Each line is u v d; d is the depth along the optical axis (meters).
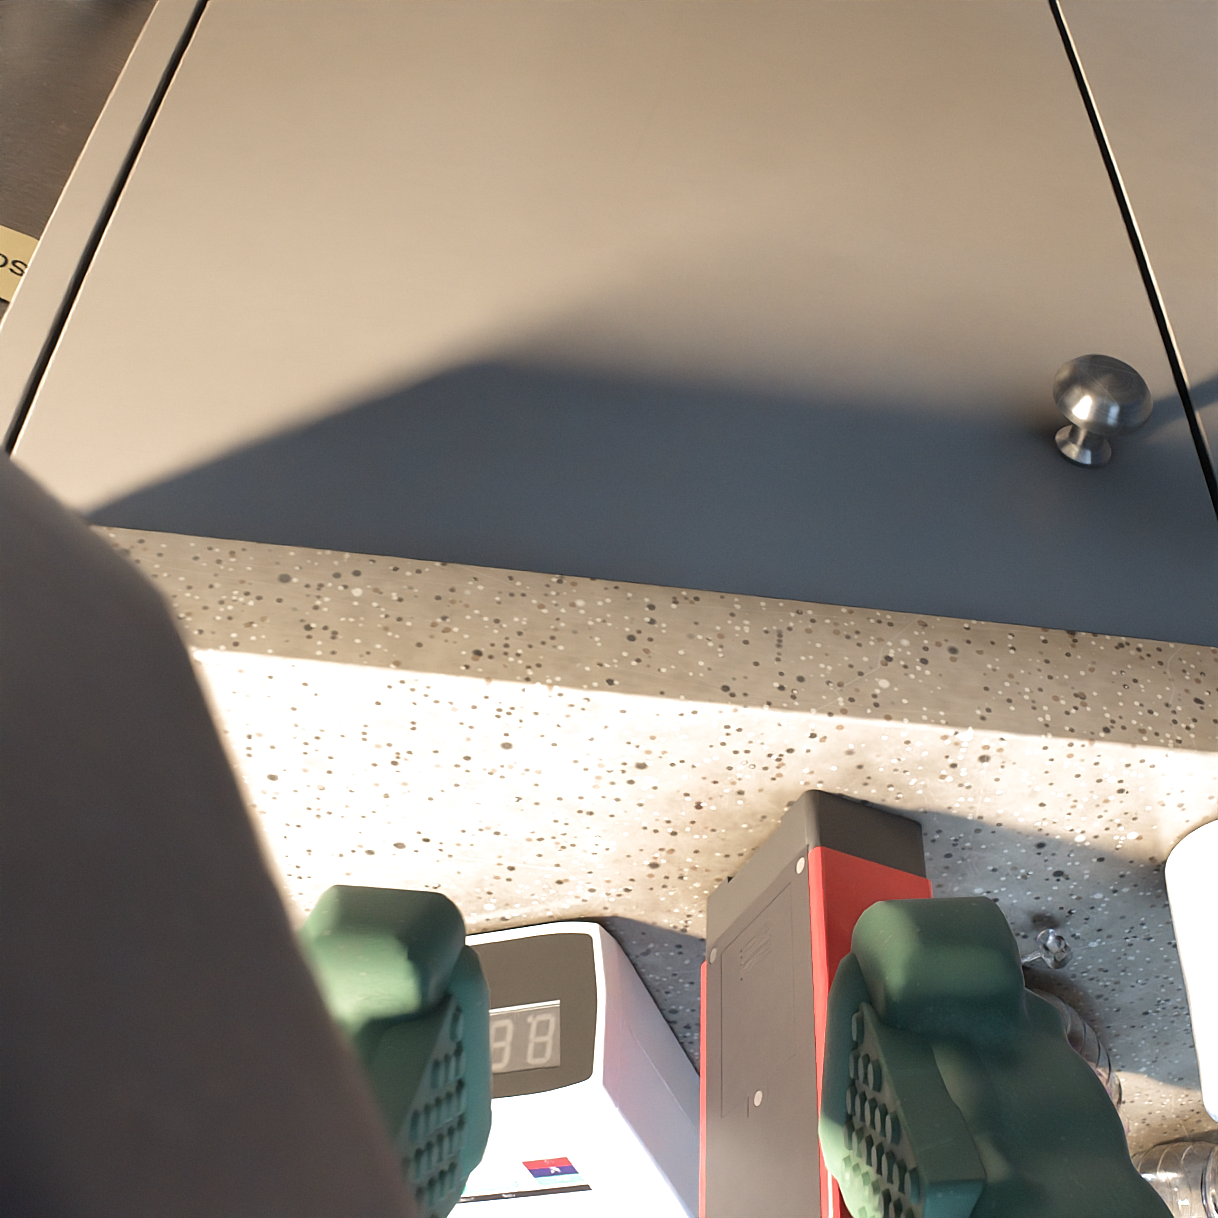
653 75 0.718
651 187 0.659
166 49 0.693
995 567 0.538
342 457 0.537
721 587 0.518
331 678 0.432
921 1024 0.160
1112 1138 0.146
